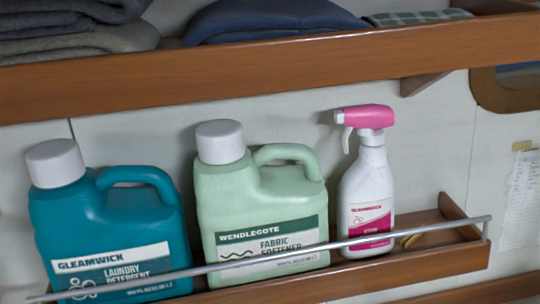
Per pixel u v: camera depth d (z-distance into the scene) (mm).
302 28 536
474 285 1033
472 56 545
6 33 468
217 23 522
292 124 790
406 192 900
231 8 552
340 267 732
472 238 812
